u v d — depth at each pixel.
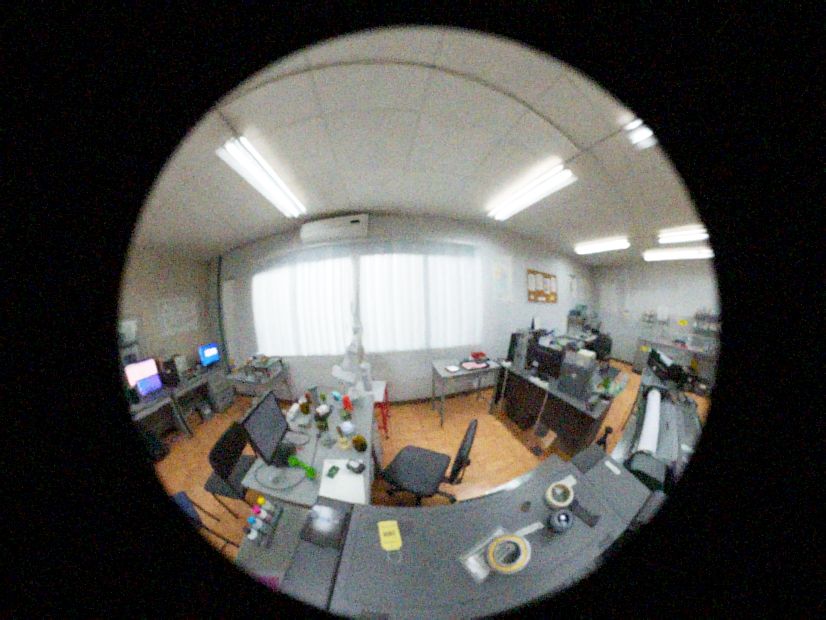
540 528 0.124
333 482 0.457
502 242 2.309
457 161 0.891
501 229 2.251
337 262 1.846
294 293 1.780
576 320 3.020
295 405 0.973
